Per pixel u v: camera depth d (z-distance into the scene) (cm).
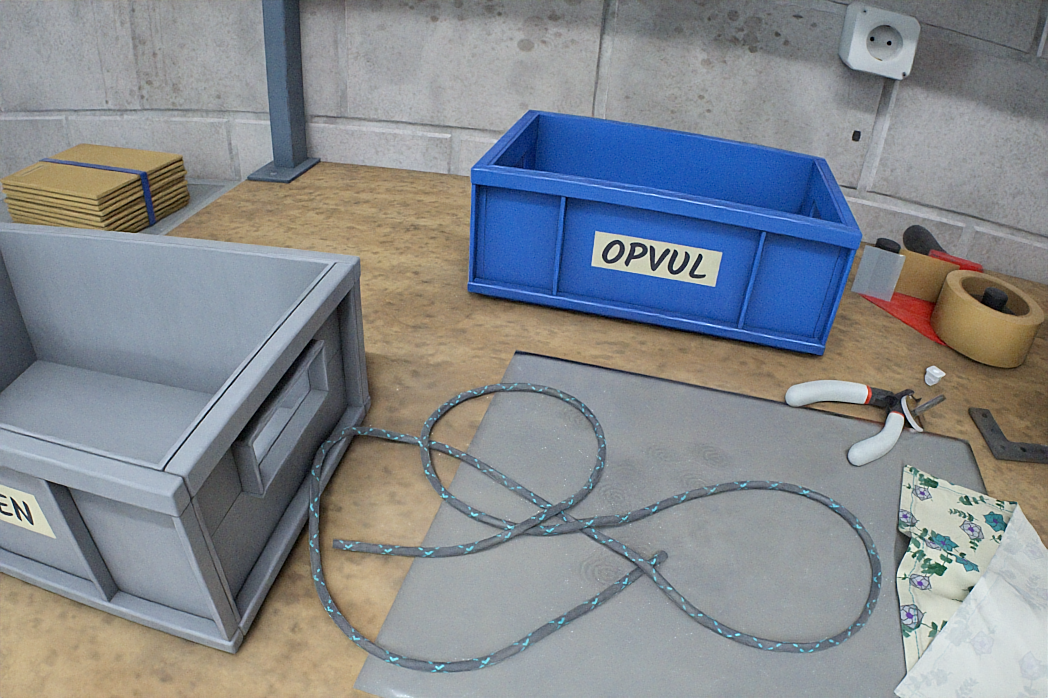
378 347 53.4
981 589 34.2
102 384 46.6
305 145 85.1
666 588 35.5
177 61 83.6
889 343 59.2
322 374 37.6
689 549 38.9
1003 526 40.8
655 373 52.9
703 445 46.4
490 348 54.2
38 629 30.6
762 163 64.9
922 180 73.3
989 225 74.4
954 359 58.0
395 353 52.9
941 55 64.6
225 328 42.9
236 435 28.4
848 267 50.2
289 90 77.9
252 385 29.4
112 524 27.9
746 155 64.8
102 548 29.4
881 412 50.7
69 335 46.1
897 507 42.3
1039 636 31.8
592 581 36.8
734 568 37.9
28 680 28.1
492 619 34.4
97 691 28.5
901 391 51.3
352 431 42.3
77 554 30.5
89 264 41.9
